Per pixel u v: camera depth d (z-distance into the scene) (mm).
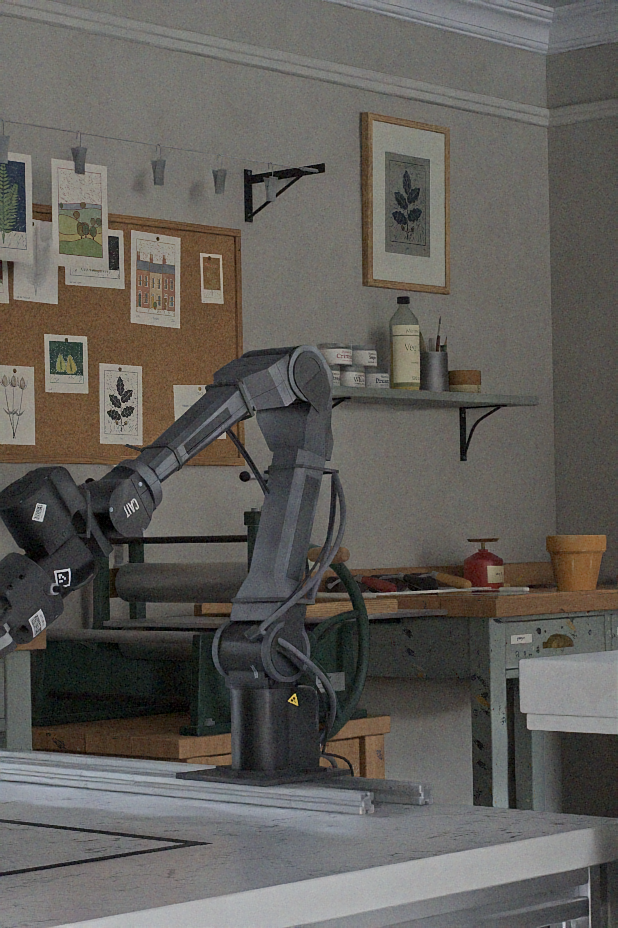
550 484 5993
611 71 5901
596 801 5912
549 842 1972
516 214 5920
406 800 2211
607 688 1705
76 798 2317
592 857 2017
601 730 1713
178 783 2307
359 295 5431
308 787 2199
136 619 4563
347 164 5414
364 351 5245
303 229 5287
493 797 4770
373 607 4640
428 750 5570
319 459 2338
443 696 5621
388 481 5489
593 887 2033
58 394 4678
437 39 5693
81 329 4732
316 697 2297
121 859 1876
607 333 5902
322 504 5304
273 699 2272
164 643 4227
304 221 5290
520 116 5922
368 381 5275
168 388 4919
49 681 4442
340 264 5382
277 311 5209
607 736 5891
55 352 4674
